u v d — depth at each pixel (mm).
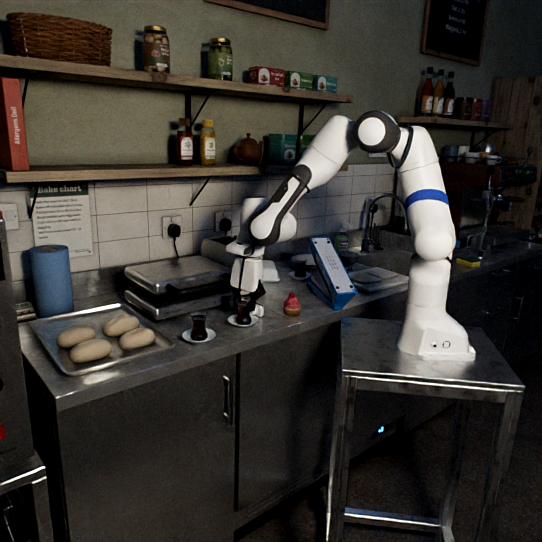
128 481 1326
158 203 1872
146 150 1799
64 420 1160
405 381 1244
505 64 3363
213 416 1476
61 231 1649
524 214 3289
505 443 1262
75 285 1723
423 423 2634
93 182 1689
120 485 1311
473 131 3279
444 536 1717
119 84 1650
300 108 2229
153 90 1762
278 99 2097
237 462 1595
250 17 1953
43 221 1604
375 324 1565
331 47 2275
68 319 1552
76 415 1177
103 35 1436
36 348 1350
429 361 1320
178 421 1391
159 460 1379
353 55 2382
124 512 1342
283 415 1679
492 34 3163
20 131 1317
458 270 2318
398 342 1402
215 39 1722
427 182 1241
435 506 2043
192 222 1993
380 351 1370
